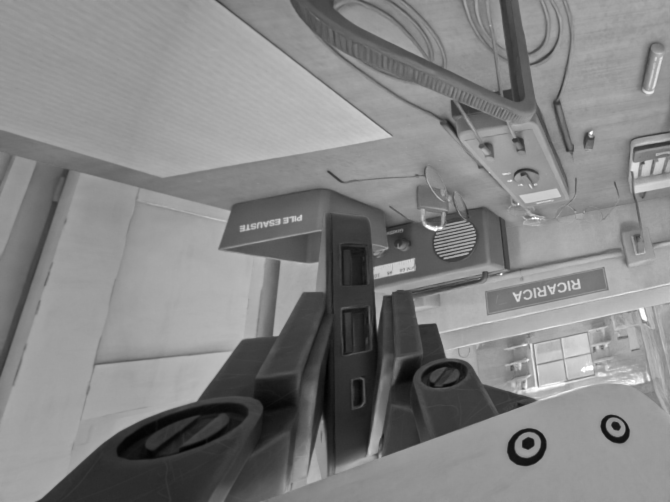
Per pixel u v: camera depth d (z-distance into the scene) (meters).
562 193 0.404
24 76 0.175
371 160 0.314
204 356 0.991
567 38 0.226
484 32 0.206
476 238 0.458
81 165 0.245
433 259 0.456
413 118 0.271
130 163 0.250
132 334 0.860
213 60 0.188
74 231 0.791
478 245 0.457
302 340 0.052
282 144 0.265
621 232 0.616
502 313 0.571
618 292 0.582
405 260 0.458
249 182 0.308
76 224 0.797
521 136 0.268
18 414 0.672
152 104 0.206
